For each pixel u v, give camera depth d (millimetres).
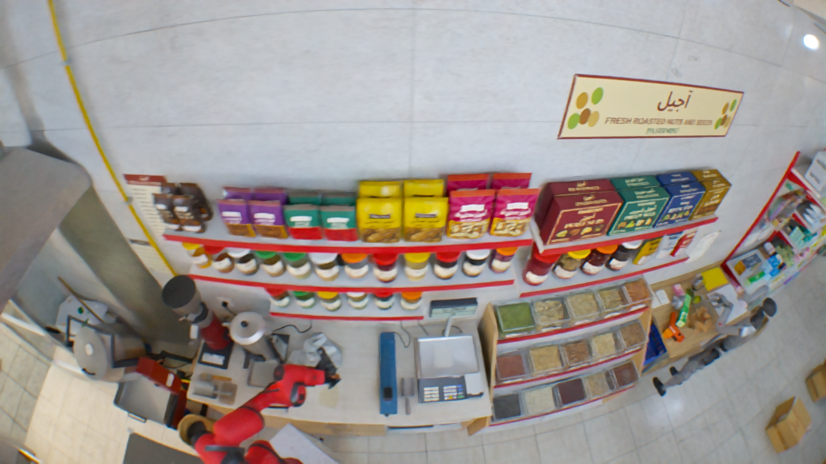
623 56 877
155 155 1012
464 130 1005
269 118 954
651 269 1260
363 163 1059
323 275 1117
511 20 820
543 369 1430
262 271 1167
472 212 967
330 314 1274
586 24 824
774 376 1272
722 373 1598
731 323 1367
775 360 1405
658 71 904
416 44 852
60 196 870
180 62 834
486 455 1560
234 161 1036
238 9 769
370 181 1003
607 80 915
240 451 643
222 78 873
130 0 710
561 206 988
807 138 1146
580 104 960
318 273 1127
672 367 1829
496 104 959
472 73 902
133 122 932
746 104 984
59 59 766
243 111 936
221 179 1078
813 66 856
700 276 1706
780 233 1707
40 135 926
